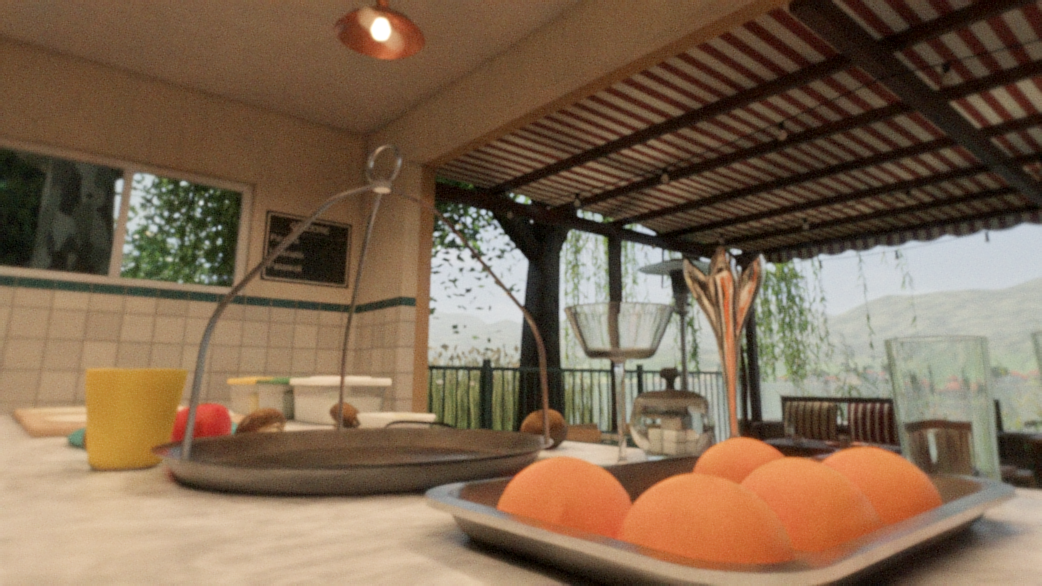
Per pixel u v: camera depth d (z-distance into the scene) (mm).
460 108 3498
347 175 4251
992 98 3440
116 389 565
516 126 3359
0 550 301
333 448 725
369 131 4322
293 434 722
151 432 579
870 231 6357
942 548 309
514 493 318
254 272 523
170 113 3584
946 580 259
